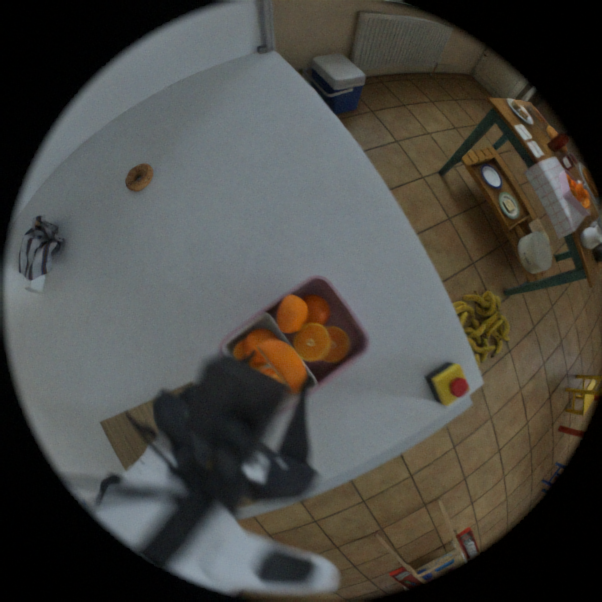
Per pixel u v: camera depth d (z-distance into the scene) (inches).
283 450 6.71
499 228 59.39
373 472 50.28
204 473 2.45
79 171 21.82
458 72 69.34
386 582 43.55
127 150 22.21
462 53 55.85
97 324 19.66
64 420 17.91
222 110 23.06
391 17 36.75
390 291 20.96
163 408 5.99
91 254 20.51
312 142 22.66
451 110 65.07
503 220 48.68
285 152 22.40
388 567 45.11
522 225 50.57
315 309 18.95
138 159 22.04
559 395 53.53
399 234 21.65
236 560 2.65
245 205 21.54
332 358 18.55
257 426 4.02
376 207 21.92
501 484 49.49
